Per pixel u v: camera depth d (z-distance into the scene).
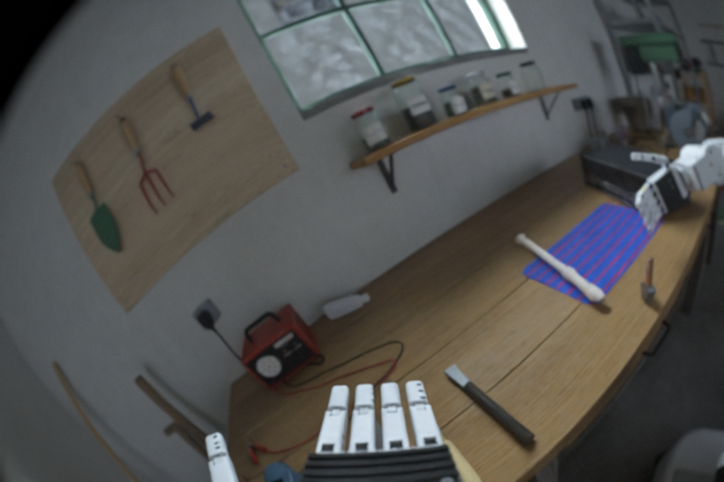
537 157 1.035
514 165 1.000
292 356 0.670
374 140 0.643
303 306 0.851
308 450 0.485
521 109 0.911
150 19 0.220
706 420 0.687
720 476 0.262
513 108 0.895
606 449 0.898
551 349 0.440
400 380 0.538
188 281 0.650
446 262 0.805
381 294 0.822
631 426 0.904
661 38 0.517
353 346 0.686
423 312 0.672
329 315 0.803
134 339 0.601
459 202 0.958
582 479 0.860
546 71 0.880
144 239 0.527
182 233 0.584
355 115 0.607
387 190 0.831
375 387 0.550
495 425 0.385
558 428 0.335
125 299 0.541
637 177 0.526
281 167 0.652
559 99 0.967
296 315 0.736
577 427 0.338
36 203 0.232
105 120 0.313
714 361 0.823
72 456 0.367
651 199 0.409
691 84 1.584
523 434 0.337
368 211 0.831
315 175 0.718
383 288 0.845
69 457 0.347
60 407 0.420
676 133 0.637
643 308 0.398
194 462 0.836
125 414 0.630
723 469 0.265
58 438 0.335
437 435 0.157
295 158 0.673
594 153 0.715
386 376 0.555
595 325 0.429
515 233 0.770
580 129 1.089
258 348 0.626
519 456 0.332
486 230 0.855
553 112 0.981
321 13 0.545
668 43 0.509
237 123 0.544
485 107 0.689
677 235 0.464
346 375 0.610
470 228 0.911
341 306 0.792
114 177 0.409
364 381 0.576
